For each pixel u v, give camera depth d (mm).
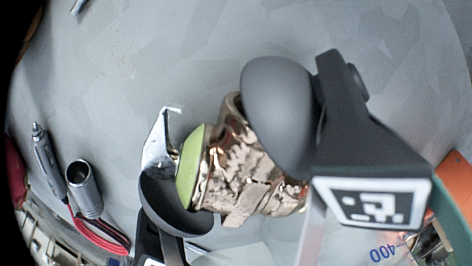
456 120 111
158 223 57
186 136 87
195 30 61
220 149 60
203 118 83
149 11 51
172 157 68
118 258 2069
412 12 61
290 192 75
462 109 105
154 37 58
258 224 139
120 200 108
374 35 69
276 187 74
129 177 96
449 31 65
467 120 115
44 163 57
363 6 61
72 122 67
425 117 102
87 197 75
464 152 150
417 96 91
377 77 82
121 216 120
